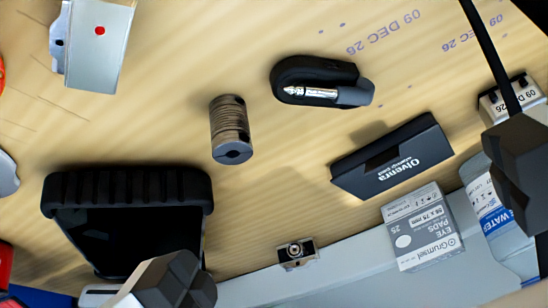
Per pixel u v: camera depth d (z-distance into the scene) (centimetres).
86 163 25.2
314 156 29.7
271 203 35.9
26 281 50.3
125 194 24.0
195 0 16.0
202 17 16.9
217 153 20.3
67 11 12.3
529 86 23.5
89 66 14.7
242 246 45.4
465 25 19.6
